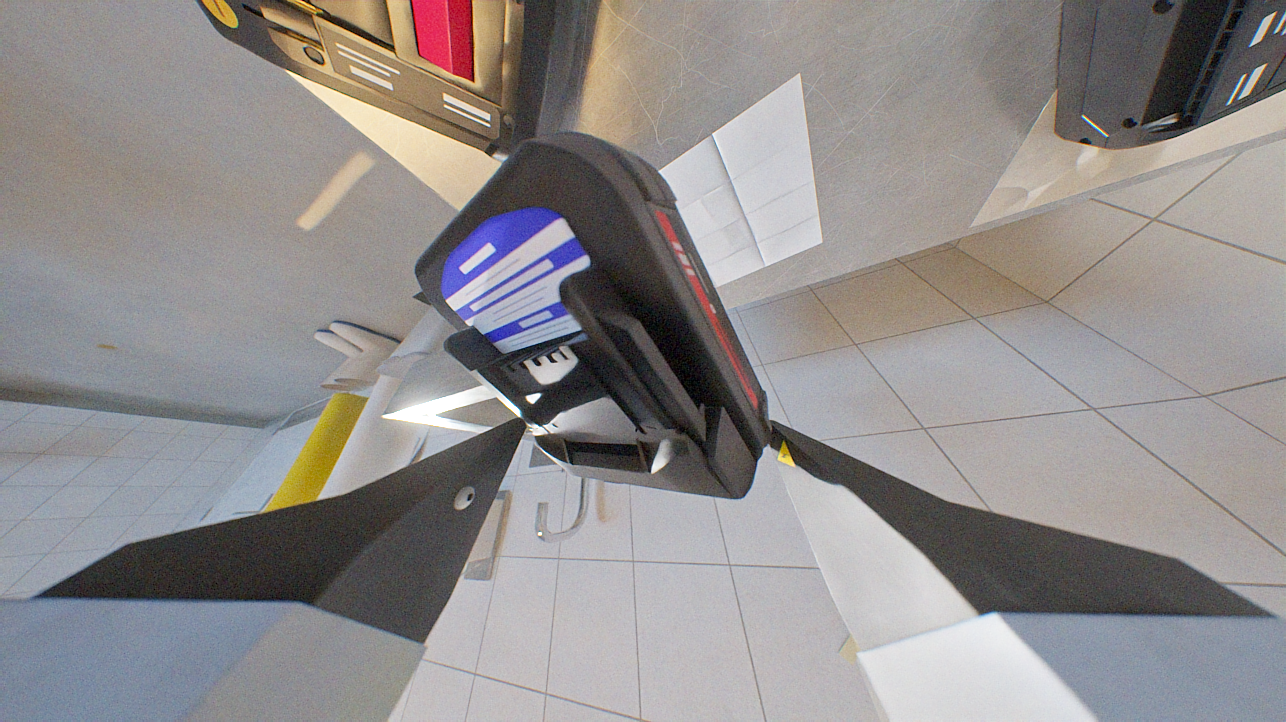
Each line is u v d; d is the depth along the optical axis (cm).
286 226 91.3
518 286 6.5
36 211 82.9
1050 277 47.7
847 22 11.7
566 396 6.9
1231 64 10.2
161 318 128.5
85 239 91.7
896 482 5.8
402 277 113.9
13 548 167.9
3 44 54.4
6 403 180.4
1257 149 26.8
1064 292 46.6
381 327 143.8
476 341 8.4
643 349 5.1
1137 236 36.4
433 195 84.9
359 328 140.2
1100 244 40.0
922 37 12.2
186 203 83.1
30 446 181.6
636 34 11.7
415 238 97.9
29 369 162.2
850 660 37.3
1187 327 35.6
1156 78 11.1
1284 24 9.3
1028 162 17.3
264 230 92.2
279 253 100.5
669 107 13.9
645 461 7.1
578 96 13.4
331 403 139.9
